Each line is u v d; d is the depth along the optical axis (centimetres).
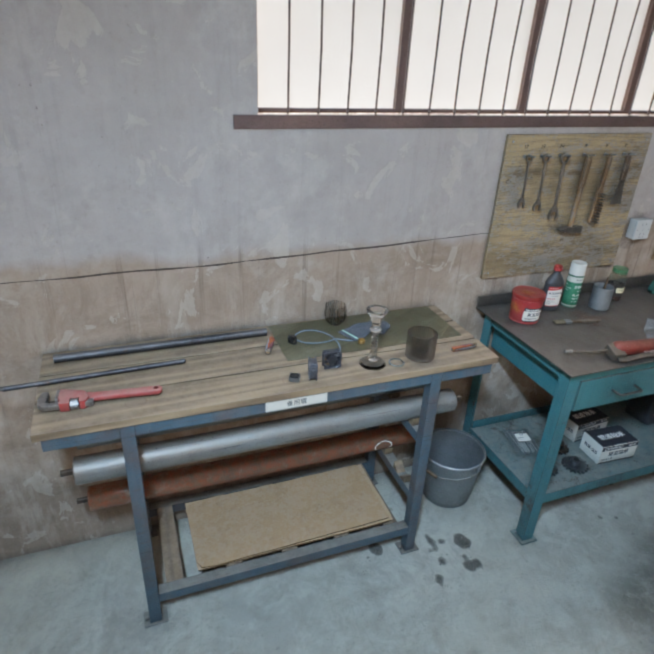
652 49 233.4
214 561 200.3
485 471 271.3
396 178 199.4
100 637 188.7
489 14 202.3
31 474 202.0
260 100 188.2
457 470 233.4
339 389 174.9
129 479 163.2
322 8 166.4
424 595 208.7
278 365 182.1
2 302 171.7
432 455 261.5
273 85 187.5
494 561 223.9
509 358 236.0
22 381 185.2
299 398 171.6
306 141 182.1
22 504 206.3
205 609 199.6
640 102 243.6
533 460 248.4
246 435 184.0
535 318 224.8
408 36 193.5
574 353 205.5
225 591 206.5
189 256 185.8
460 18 199.3
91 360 179.8
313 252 201.2
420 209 208.7
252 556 203.6
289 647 188.5
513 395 275.2
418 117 191.2
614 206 239.9
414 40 197.1
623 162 230.6
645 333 222.7
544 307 237.4
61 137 157.2
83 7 145.5
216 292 195.1
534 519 229.0
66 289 176.7
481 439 253.6
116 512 223.0
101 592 203.8
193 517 218.1
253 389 169.1
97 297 181.3
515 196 219.2
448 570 219.1
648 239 258.7
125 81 156.5
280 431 187.5
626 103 238.4
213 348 190.1
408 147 195.6
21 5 140.9
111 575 210.4
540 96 224.9
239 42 162.1
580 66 205.9
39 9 142.6
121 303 185.0
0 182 157.0
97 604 199.5
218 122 170.0
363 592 208.7
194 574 212.4
